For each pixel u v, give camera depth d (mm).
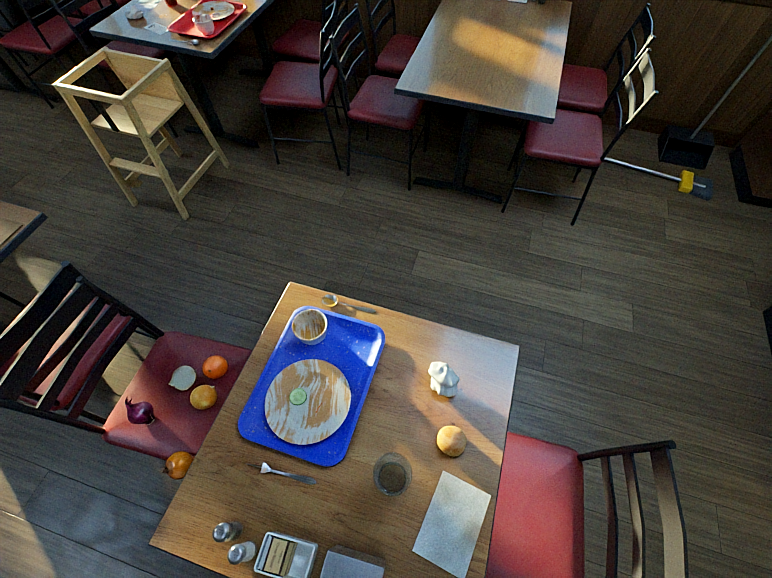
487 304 2032
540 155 1969
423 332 1131
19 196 2404
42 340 1035
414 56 1920
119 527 1496
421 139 2728
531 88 1785
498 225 2318
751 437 1694
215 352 1366
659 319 1995
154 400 1273
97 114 2840
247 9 2159
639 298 2060
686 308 2031
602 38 2407
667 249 2235
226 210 2359
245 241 2235
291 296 1190
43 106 2884
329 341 1110
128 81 2061
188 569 1429
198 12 2094
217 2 2152
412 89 1771
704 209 2403
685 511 1543
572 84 2254
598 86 2249
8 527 1492
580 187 2493
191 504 895
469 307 2021
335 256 2185
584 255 2206
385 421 997
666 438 1688
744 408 1760
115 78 3084
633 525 929
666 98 2579
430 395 1034
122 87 3020
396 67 2351
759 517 1535
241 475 928
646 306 2035
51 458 1622
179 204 2227
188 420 1241
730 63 2317
